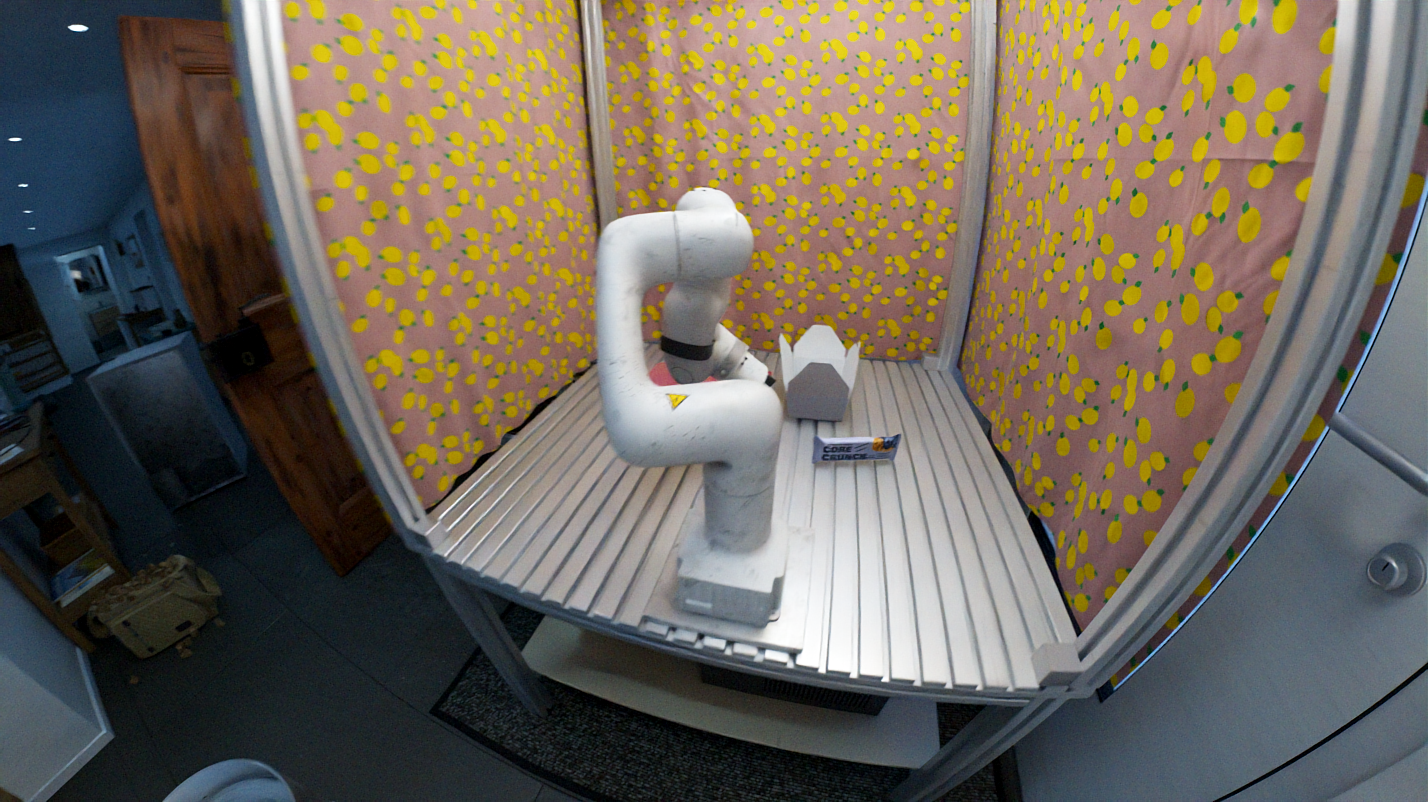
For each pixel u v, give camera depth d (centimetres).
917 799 55.2
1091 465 43.6
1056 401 51.5
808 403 83.7
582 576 53.6
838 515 60.3
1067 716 56.1
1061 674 30.4
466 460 73.5
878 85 83.5
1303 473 25.5
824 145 92.7
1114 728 43.6
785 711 72.2
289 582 119.7
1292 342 14.9
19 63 55.5
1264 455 16.8
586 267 110.7
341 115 43.8
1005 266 72.7
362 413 48.8
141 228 324.7
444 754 77.0
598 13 90.1
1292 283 14.7
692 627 44.0
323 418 120.6
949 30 72.7
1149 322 34.7
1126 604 27.4
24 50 52.7
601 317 39.9
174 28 57.9
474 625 67.7
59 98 88.0
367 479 53.4
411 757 74.8
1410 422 13.9
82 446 191.0
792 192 100.3
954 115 80.4
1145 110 31.4
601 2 91.2
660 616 45.4
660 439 36.7
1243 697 24.7
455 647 106.1
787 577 49.5
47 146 116.1
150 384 131.1
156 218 280.4
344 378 45.3
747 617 43.2
